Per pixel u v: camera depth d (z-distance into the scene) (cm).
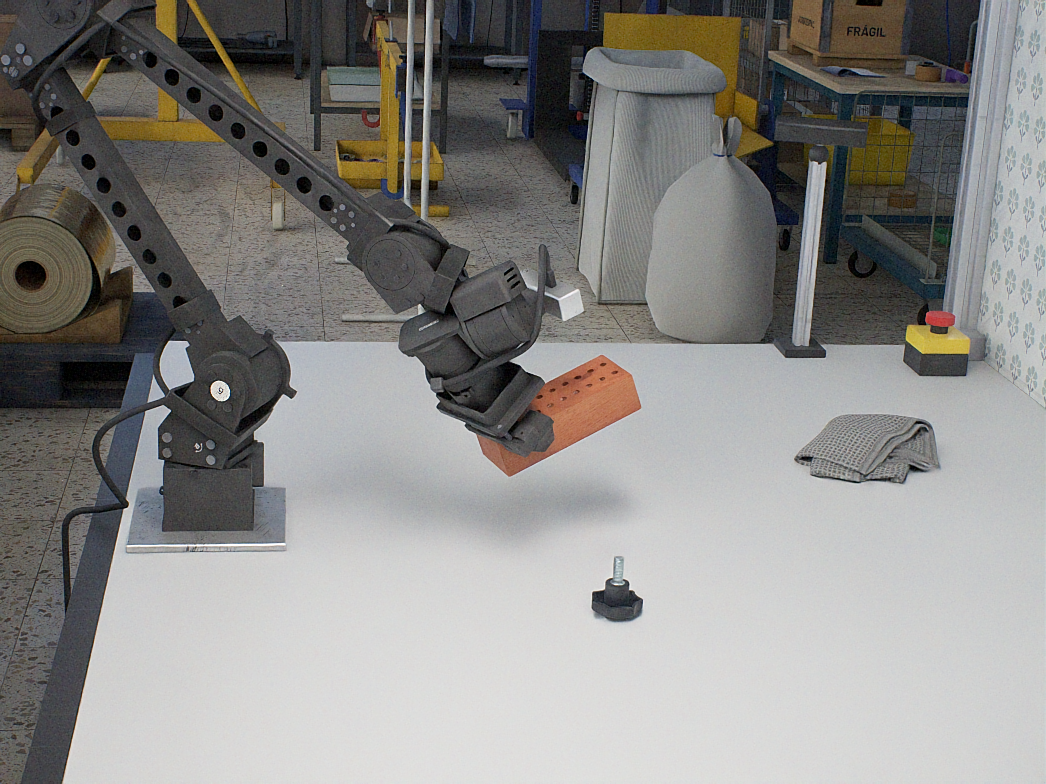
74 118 167.8
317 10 770.0
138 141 791.5
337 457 198.5
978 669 154.7
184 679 146.1
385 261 161.0
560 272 594.1
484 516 183.6
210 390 169.4
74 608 158.7
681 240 507.6
